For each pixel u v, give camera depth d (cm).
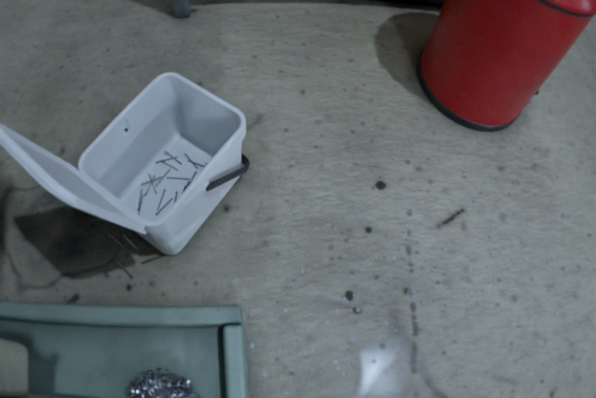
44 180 39.5
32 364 59.3
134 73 96.3
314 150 91.9
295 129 93.6
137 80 95.5
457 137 97.2
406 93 100.8
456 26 80.7
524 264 86.1
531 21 66.1
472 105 91.7
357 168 91.2
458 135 97.5
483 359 77.2
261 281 79.9
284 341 75.8
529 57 73.8
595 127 105.3
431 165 93.4
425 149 94.9
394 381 74.5
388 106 98.6
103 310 60.7
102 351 62.2
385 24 110.2
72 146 87.1
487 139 98.1
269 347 75.1
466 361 76.8
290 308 78.4
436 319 79.8
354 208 87.5
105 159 72.1
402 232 86.4
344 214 86.8
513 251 87.1
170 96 79.1
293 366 74.1
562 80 111.0
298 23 107.0
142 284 77.2
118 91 93.8
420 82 101.7
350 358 75.6
